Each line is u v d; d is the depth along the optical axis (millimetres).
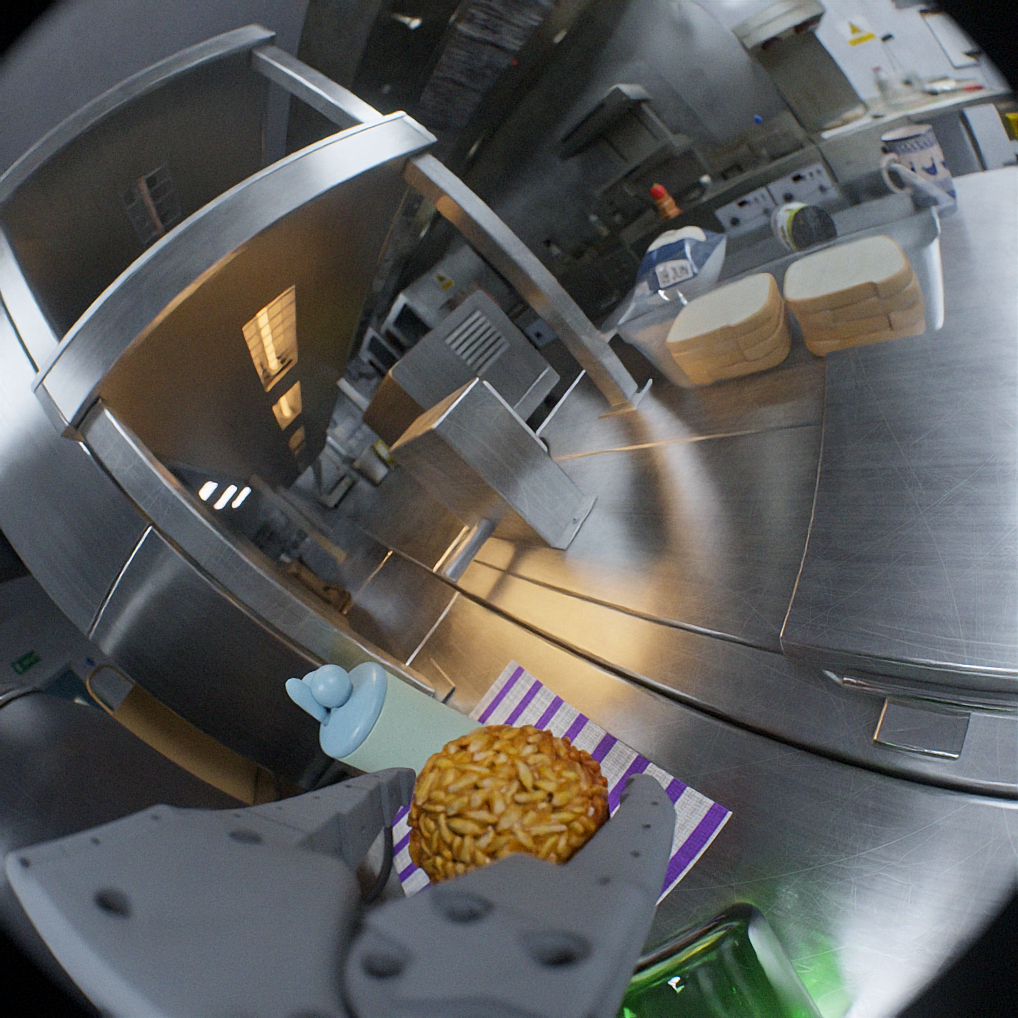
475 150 2102
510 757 68
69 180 112
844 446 126
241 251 207
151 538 256
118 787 83
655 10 673
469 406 283
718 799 99
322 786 281
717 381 300
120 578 235
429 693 283
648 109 1258
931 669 51
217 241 188
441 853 52
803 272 201
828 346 190
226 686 284
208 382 328
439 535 561
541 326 2421
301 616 239
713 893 68
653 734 145
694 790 109
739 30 386
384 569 650
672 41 817
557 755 72
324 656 245
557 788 60
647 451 316
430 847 54
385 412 644
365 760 158
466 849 51
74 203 143
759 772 96
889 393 113
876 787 53
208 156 286
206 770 336
